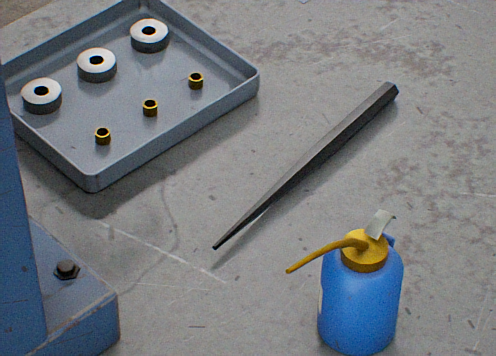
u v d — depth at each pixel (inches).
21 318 45.81
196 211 55.44
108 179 55.89
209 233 54.62
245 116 59.34
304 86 60.74
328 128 58.91
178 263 53.51
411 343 51.01
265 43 62.72
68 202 55.67
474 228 55.04
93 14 62.08
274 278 53.07
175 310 51.90
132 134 58.23
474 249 54.27
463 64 61.93
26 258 44.43
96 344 49.75
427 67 61.75
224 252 53.95
